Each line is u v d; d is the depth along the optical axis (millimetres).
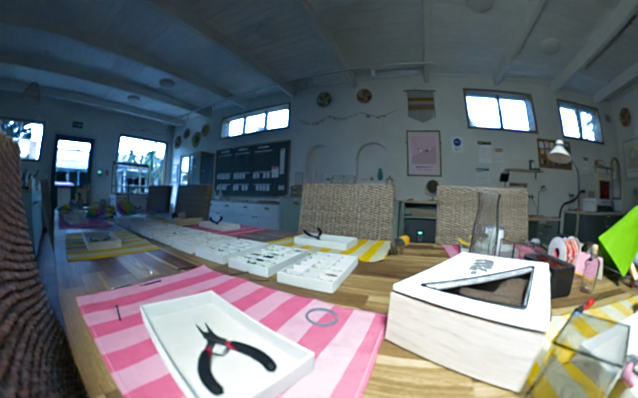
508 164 2503
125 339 165
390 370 185
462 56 2284
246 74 3260
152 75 2745
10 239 67
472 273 255
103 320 178
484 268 269
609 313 108
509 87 2406
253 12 1832
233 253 566
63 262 283
